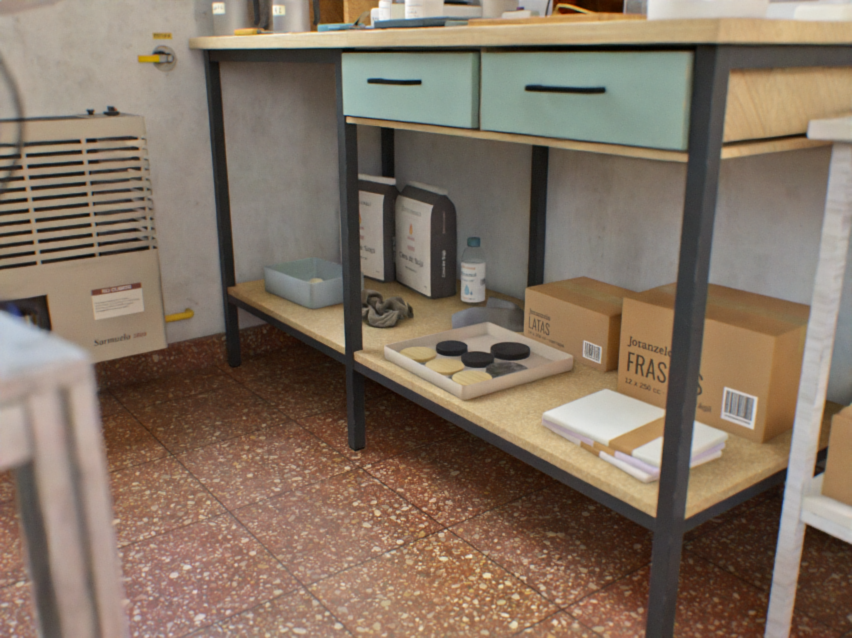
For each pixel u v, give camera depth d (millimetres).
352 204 1738
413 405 2150
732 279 1719
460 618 1341
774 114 1158
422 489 1737
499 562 1488
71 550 515
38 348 507
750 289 1690
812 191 1549
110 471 1817
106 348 2067
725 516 1632
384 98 1538
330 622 1333
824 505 1167
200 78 2222
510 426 1464
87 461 511
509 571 1462
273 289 2254
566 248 2083
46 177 1919
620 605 1371
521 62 1239
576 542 1547
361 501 1691
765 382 1362
